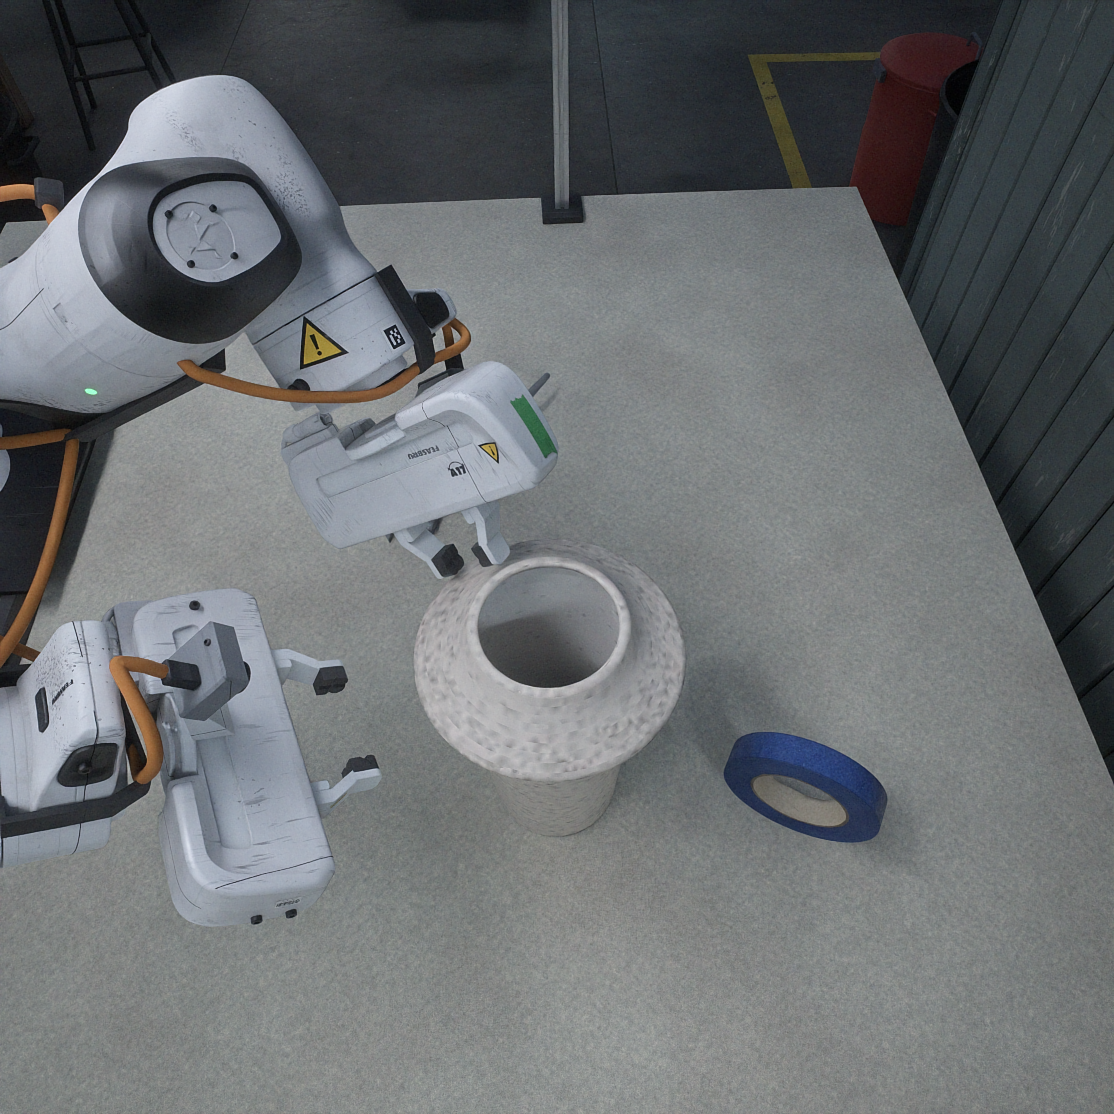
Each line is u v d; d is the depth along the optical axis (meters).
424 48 3.176
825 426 1.014
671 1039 0.653
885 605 0.872
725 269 1.183
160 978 0.680
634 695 0.534
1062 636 1.323
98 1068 0.644
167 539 0.928
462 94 2.978
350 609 0.876
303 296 0.472
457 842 0.740
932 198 1.681
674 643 0.565
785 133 2.814
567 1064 0.644
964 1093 0.630
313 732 0.799
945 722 0.799
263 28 3.289
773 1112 0.625
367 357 0.490
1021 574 0.892
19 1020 0.663
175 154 0.421
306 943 0.695
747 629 0.858
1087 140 1.207
